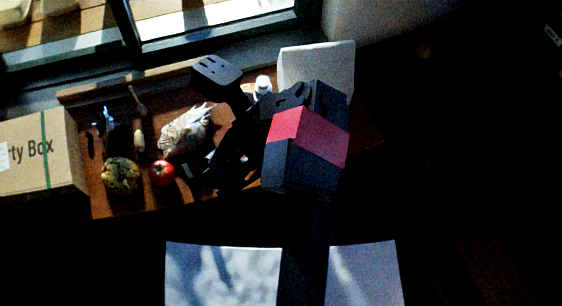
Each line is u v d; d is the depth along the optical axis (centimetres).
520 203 69.6
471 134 84.9
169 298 49.9
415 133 84.9
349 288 56.6
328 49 74.4
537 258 57.8
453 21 115.3
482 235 64.3
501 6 83.4
